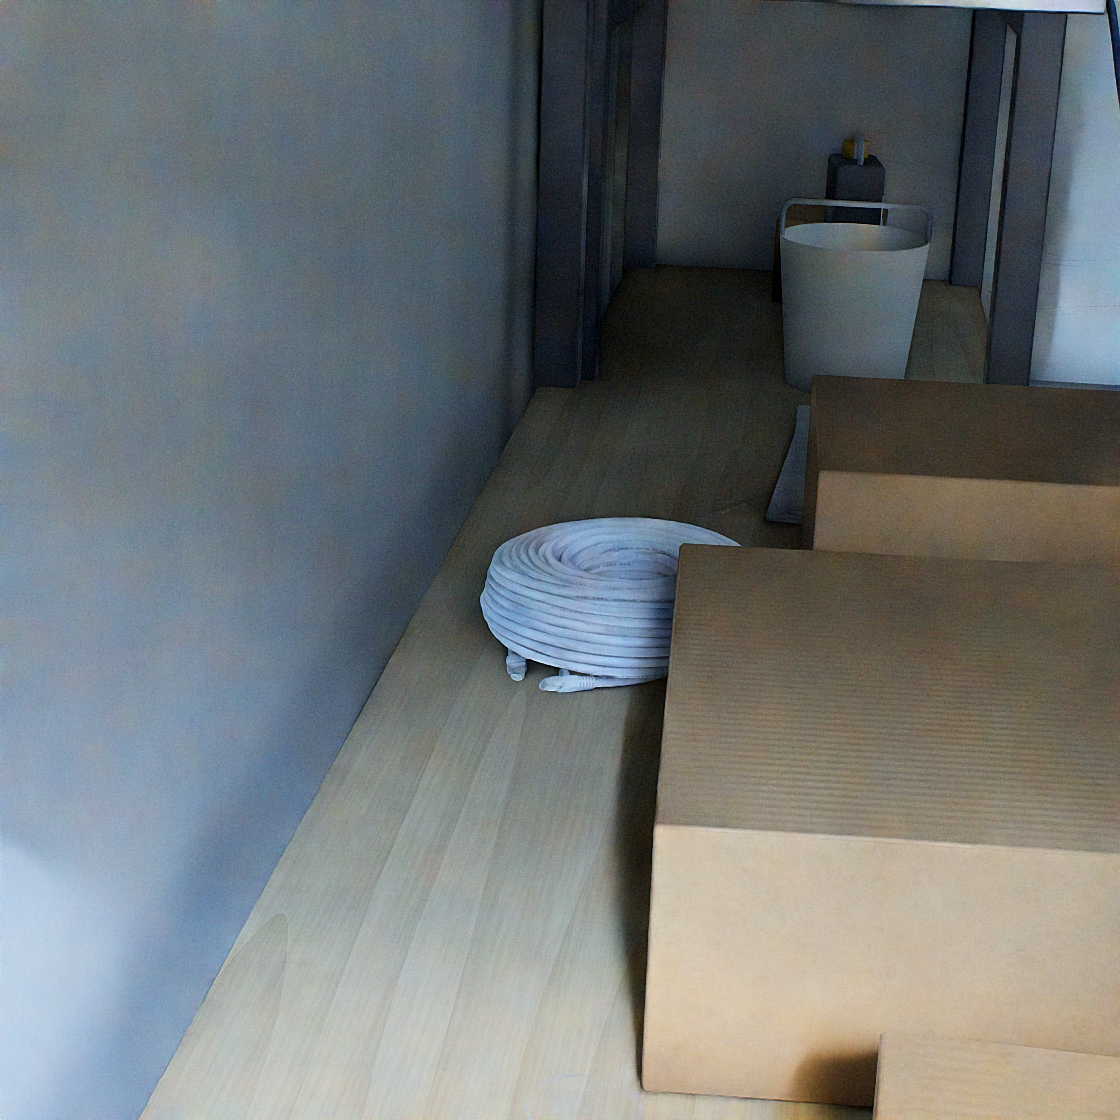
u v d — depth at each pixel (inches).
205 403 38.18
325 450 48.01
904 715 36.79
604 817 43.38
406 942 38.37
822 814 33.04
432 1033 35.56
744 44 106.89
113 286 32.73
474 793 44.24
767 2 106.10
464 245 64.87
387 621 56.80
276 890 40.05
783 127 107.97
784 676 38.28
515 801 43.95
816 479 48.23
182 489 37.13
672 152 109.05
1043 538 47.75
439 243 60.57
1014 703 37.44
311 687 48.29
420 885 40.41
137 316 33.99
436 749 46.24
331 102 46.21
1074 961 32.74
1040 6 74.53
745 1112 33.69
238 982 36.90
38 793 31.00
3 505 28.85
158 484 35.73
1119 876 32.22
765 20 106.39
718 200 109.55
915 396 54.01
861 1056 33.56
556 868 41.23
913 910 32.67
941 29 105.49
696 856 32.67
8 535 29.11
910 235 86.45
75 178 30.73
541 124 72.50
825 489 47.86
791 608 41.57
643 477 65.55
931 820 32.96
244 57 39.12
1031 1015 33.09
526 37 74.84
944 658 39.34
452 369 64.28
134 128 33.19
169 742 37.43
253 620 42.67
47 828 31.49
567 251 73.77
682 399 74.38
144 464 34.89
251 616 42.49
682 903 32.94
